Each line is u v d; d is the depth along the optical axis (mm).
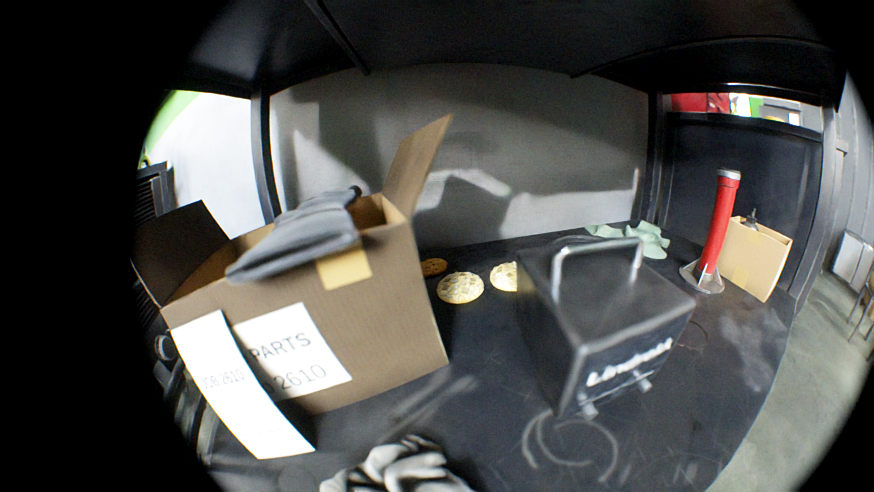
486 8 188
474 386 255
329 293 164
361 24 157
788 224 374
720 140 588
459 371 277
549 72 612
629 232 701
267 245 107
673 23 149
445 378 264
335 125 464
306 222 146
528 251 289
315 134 447
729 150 563
